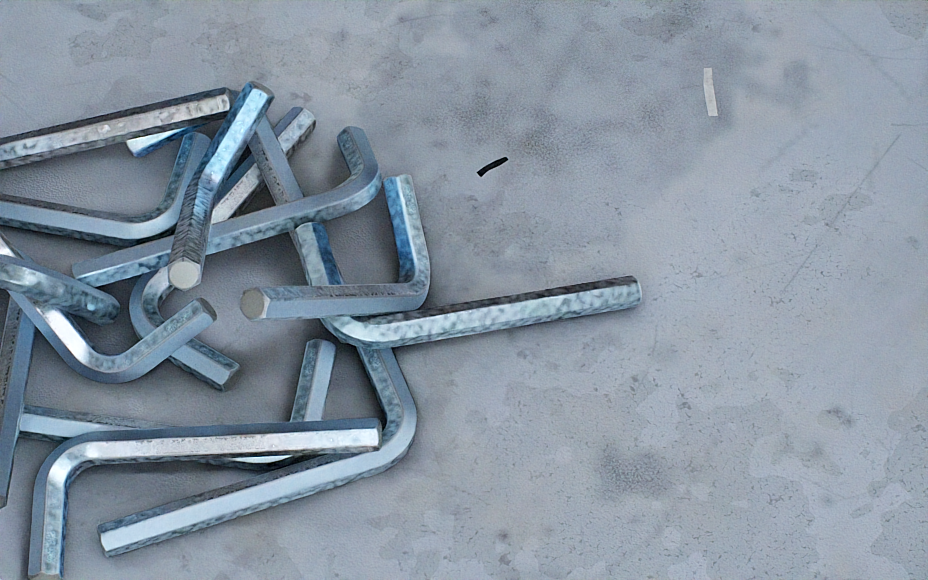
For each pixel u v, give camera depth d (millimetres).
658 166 1010
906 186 1007
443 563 889
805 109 1032
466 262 976
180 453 889
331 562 888
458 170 1006
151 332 920
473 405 933
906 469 920
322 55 1044
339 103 1027
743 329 959
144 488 906
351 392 935
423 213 991
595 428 928
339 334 922
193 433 890
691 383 942
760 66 1046
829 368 948
